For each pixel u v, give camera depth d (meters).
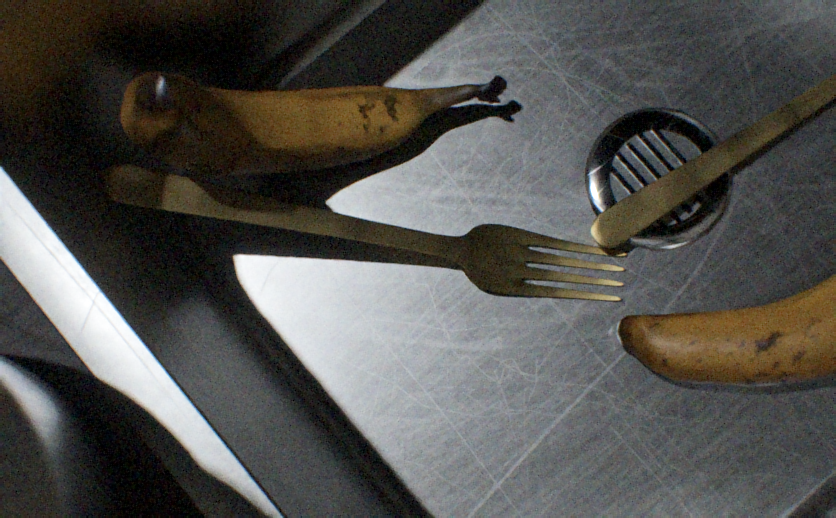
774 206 0.430
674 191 0.420
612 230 0.418
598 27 0.443
